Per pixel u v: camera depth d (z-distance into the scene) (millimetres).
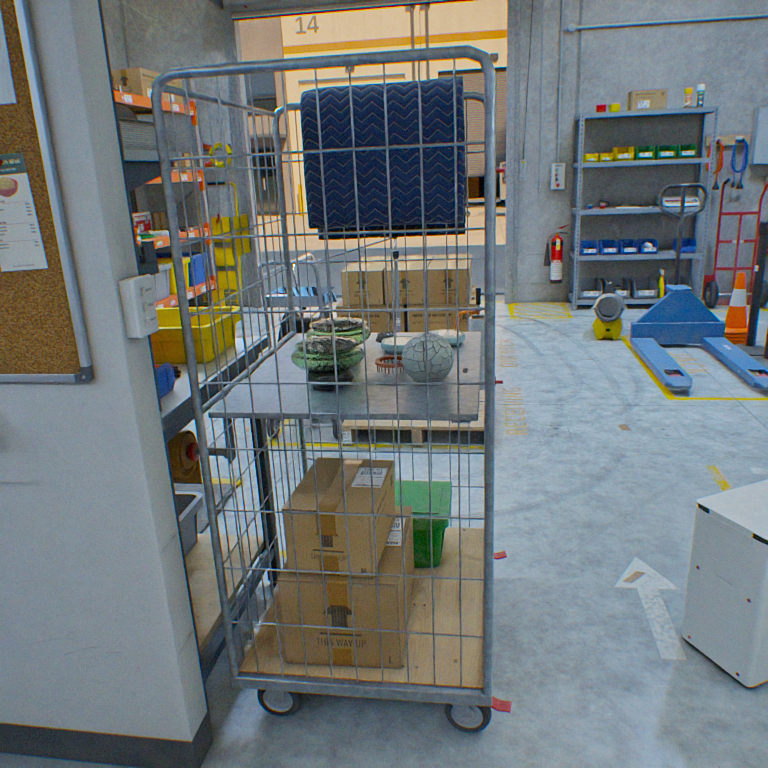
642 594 2245
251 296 7533
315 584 1639
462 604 1927
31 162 1209
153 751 1639
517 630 2102
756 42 6075
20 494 1459
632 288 6614
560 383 4448
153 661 1551
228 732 1762
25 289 1289
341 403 1511
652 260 6796
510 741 1694
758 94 6201
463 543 2241
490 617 1529
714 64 6179
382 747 1694
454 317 4791
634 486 2995
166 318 2120
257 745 1717
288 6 6518
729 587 1818
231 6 6589
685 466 3165
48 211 1233
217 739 1741
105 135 1242
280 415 1474
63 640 1573
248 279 7482
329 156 1945
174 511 1526
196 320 2109
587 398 4142
